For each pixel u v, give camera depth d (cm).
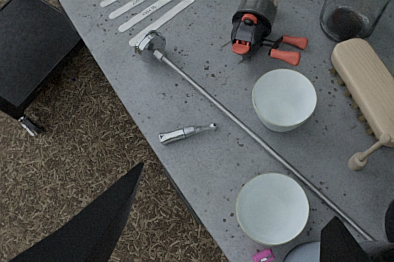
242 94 47.1
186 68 50.0
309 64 47.6
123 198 8.4
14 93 136.1
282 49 49.2
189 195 42.4
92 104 150.7
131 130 142.7
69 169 139.4
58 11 151.4
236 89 47.5
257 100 42.0
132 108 48.5
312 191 39.4
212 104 47.1
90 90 153.9
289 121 43.4
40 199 135.6
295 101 43.3
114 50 53.3
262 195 39.8
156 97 48.7
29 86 136.3
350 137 42.5
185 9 54.8
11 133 151.0
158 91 49.1
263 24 44.7
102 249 7.7
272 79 41.6
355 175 40.5
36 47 144.8
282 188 37.8
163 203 128.4
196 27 52.9
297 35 49.8
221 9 53.7
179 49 51.6
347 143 42.2
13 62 143.4
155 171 134.0
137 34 53.8
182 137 44.2
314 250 26.1
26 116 138.3
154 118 47.4
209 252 118.9
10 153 146.7
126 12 56.4
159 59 48.0
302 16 51.2
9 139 149.8
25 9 156.9
